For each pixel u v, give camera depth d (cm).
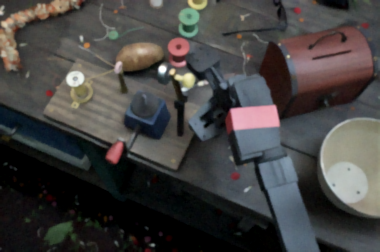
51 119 84.2
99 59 91.1
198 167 81.4
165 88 88.5
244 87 55.5
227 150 83.0
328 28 96.1
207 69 63.8
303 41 77.0
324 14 97.8
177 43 87.3
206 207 137.2
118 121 83.0
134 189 138.7
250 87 55.2
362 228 77.2
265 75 87.1
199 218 135.6
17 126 96.4
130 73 89.9
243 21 96.4
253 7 98.1
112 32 93.2
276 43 77.2
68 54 91.5
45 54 91.3
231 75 88.8
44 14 93.9
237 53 92.7
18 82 88.2
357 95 84.5
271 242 133.0
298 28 96.4
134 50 85.6
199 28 95.2
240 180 80.5
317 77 75.0
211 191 79.5
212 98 67.0
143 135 81.9
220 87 60.8
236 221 135.5
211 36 94.4
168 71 61.1
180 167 81.3
